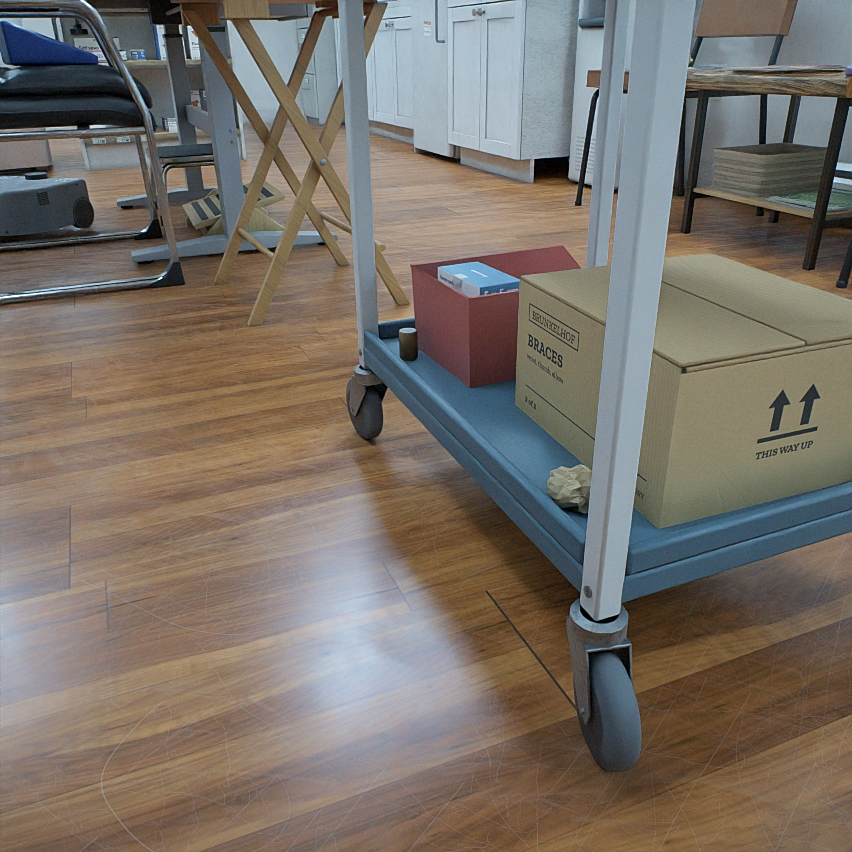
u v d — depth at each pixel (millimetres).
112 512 1008
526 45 3078
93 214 2655
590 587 608
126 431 1223
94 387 1385
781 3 2373
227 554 920
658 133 449
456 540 938
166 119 4076
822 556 897
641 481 676
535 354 827
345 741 669
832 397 671
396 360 966
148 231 2461
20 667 757
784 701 702
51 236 2529
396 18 4455
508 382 957
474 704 705
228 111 2078
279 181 3494
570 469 692
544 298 786
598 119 1098
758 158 2141
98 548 936
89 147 3885
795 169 2190
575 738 668
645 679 729
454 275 974
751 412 644
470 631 792
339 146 4689
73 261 2222
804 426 674
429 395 872
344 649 772
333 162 4041
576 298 751
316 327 1662
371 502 1020
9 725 692
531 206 2857
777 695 708
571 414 775
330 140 1591
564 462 772
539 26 3067
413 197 3068
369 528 965
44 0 1630
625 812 603
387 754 656
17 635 798
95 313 1777
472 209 2824
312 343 1572
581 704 634
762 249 2213
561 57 3155
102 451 1163
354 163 972
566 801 613
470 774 637
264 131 1896
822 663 744
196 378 1415
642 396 530
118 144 3929
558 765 644
